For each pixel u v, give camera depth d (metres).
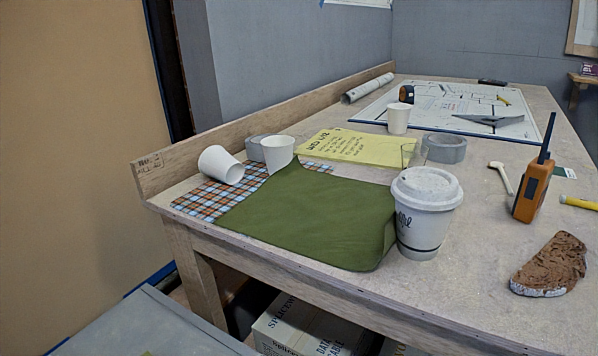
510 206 0.568
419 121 1.053
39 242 0.657
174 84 0.853
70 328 0.751
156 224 0.945
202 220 0.576
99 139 0.743
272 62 0.991
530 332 0.329
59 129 0.655
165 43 0.800
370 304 0.447
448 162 0.743
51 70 0.614
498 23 1.620
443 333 0.397
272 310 0.909
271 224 0.550
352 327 0.844
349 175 0.717
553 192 0.603
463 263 0.443
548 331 0.326
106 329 0.582
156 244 0.958
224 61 0.818
